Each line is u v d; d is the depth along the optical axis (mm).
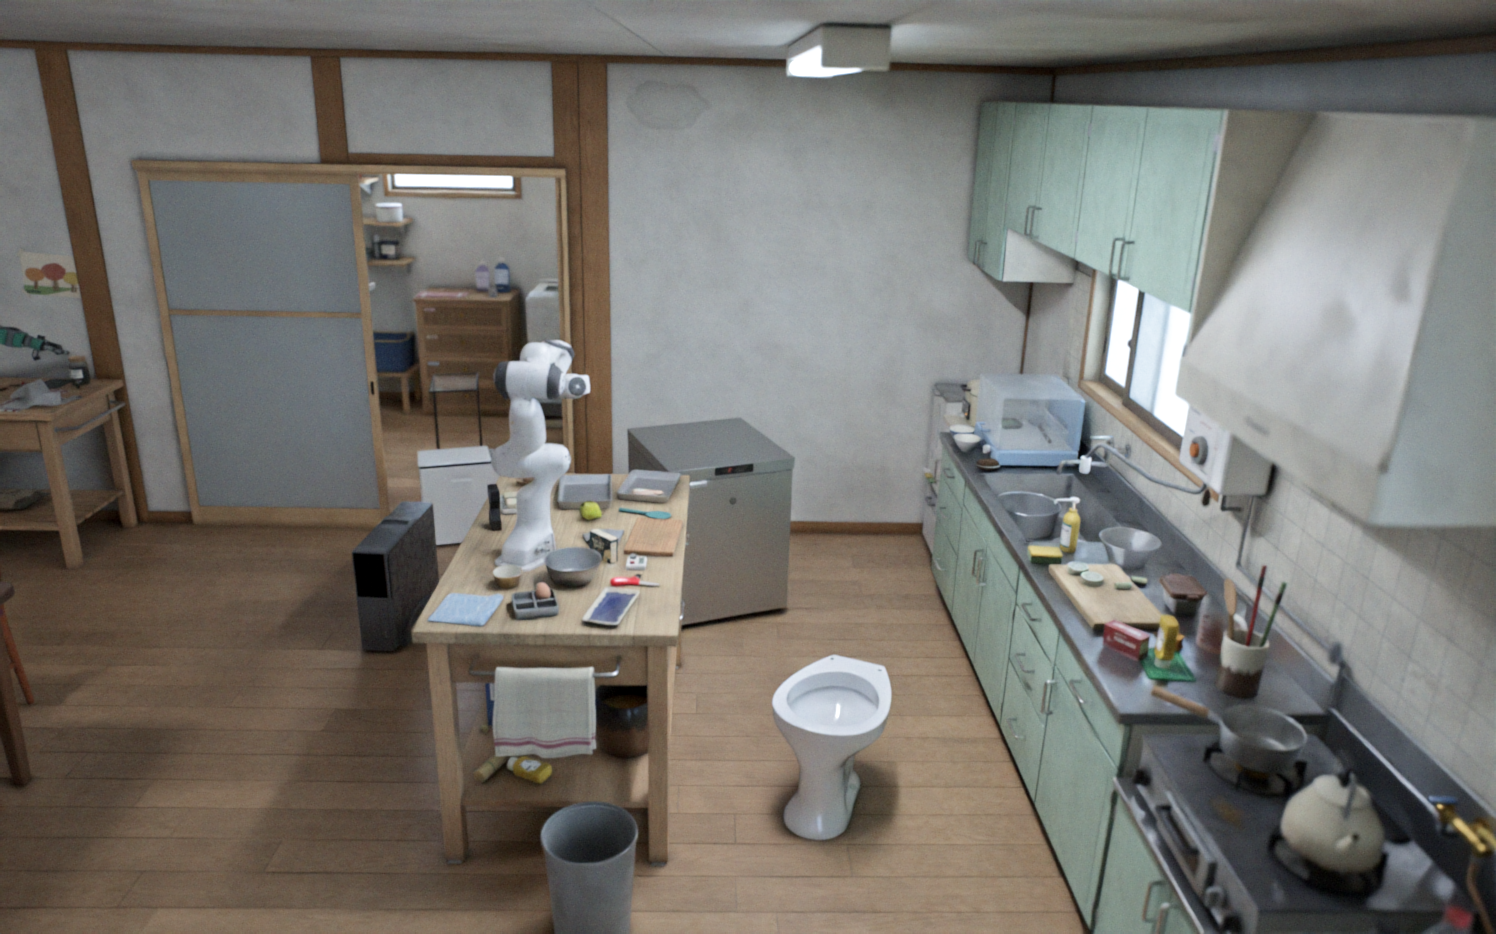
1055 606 3342
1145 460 4018
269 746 3915
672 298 5519
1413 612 2458
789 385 5688
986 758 3959
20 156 5217
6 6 2598
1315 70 2914
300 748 3909
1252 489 3085
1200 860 2335
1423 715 2417
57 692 4221
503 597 3266
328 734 3999
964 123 5256
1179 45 2945
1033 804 3704
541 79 5149
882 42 2459
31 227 5332
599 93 5164
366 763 3835
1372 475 1717
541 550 3497
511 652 3126
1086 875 3038
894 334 5606
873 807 3671
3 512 5376
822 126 5248
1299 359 2009
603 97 5171
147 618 4821
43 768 3755
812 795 3496
